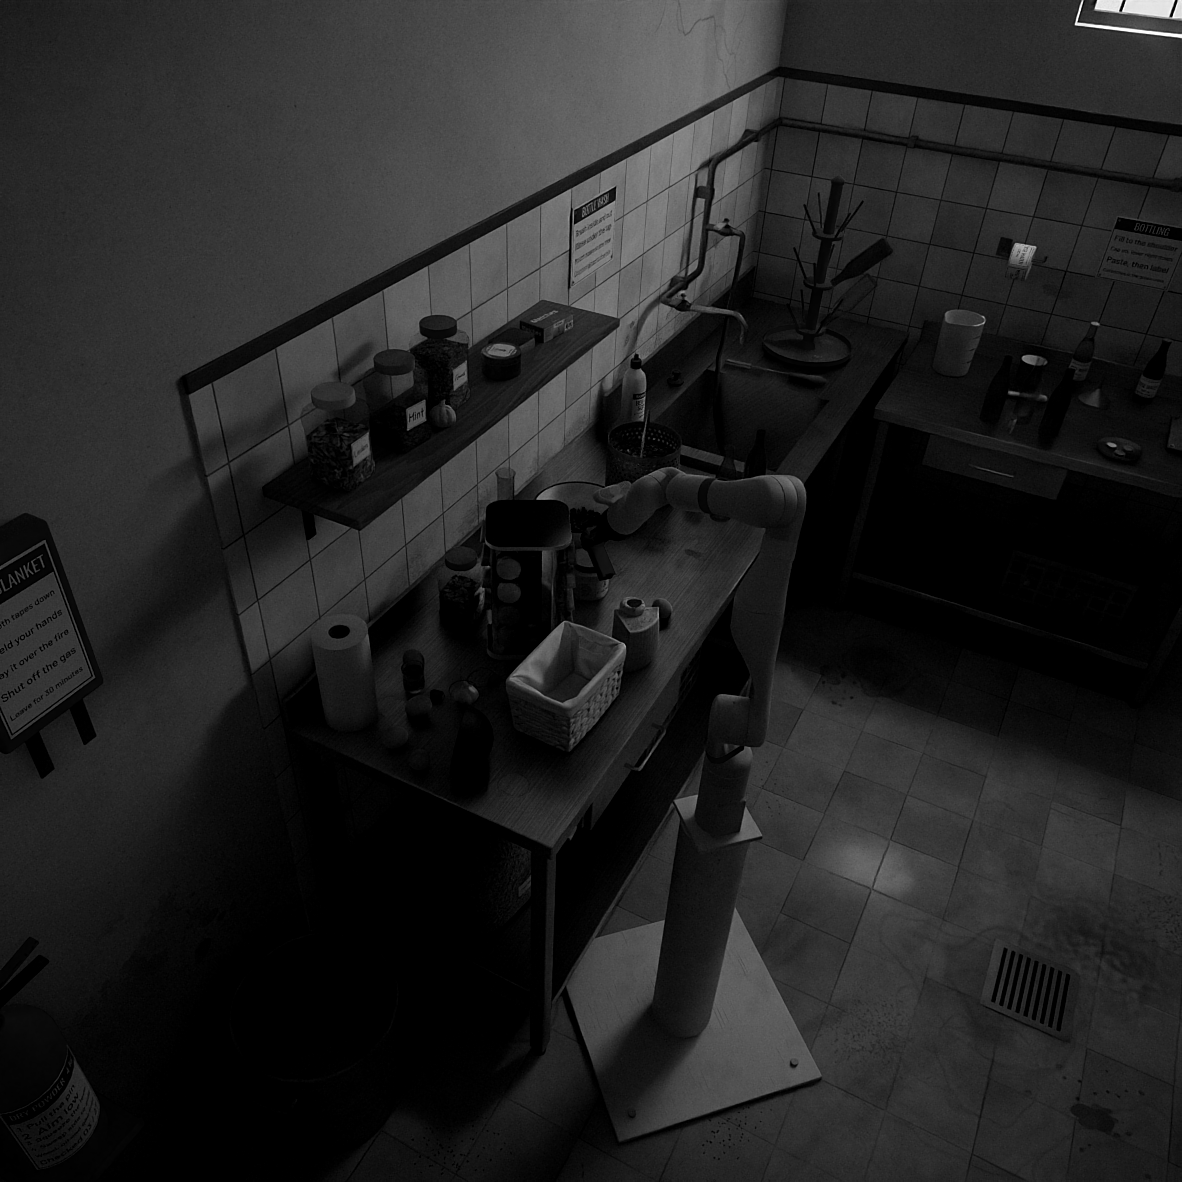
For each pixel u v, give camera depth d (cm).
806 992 264.9
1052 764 330.3
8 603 138.4
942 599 363.2
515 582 218.3
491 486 260.7
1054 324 351.2
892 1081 247.4
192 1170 226.2
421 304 207.7
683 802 213.3
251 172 157.6
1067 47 307.1
